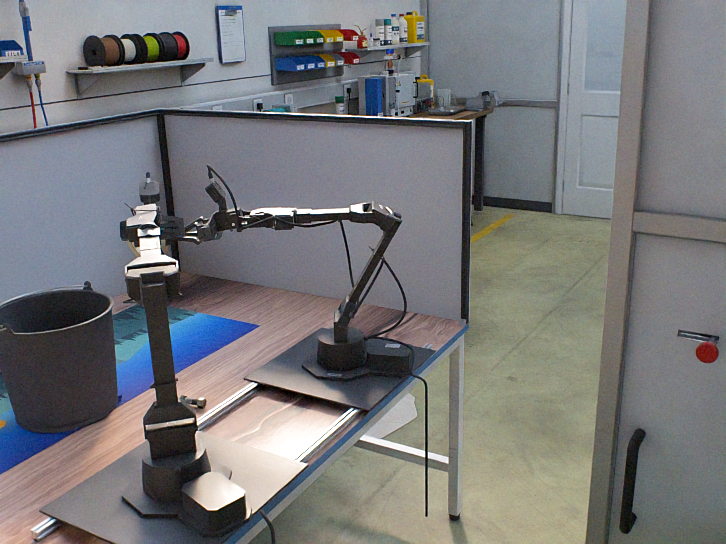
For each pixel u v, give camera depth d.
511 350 3.863
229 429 1.787
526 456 2.931
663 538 1.557
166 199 2.840
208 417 1.804
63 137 2.407
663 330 1.437
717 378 1.406
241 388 1.986
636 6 1.286
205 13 4.334
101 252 2.607
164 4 4.059
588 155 6.183
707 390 1.422
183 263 2.921
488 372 3.632
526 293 4.643
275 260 2.688
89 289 1.947
